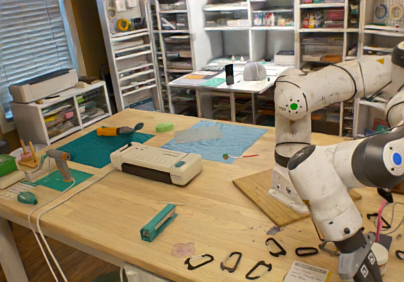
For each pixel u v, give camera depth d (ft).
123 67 12.872
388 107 2.943
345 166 2.480
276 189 4.223
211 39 12.891
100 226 4.063
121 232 3.932
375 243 3.115
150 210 4.250
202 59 12.601
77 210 4.392
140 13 12.743
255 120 12.763
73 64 12.832
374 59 3.578
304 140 3.926
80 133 6.628
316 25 9.999
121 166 5.084
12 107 10.806
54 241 8.831
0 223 5.423
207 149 5.546
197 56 12.336
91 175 5.140
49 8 11.752
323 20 10.269
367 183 2.378
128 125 6.764
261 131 5.953
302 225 3.758
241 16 12.811
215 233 3.773
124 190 4.705
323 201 2.454
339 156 2.543
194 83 10.594
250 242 3.601
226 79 10.066
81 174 5.195
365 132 10.430
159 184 4.758
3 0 10.568
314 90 3.568
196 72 11.683
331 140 5.438
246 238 3.659
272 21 11.241
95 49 13.271
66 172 5.009
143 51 12.916
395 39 9.045
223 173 4.860
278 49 12.565
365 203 3.991
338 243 2.551
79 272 7.809
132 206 4.359
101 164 5.425
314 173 2.437
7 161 5.098
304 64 10.908
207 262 3.389
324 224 2.495
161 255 3.552
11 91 10.516
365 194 4.140
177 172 4.565
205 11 12.368
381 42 9.399
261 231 3.734
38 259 8.300
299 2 9.926
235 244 3.595
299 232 3.666
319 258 3.323
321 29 9.872
